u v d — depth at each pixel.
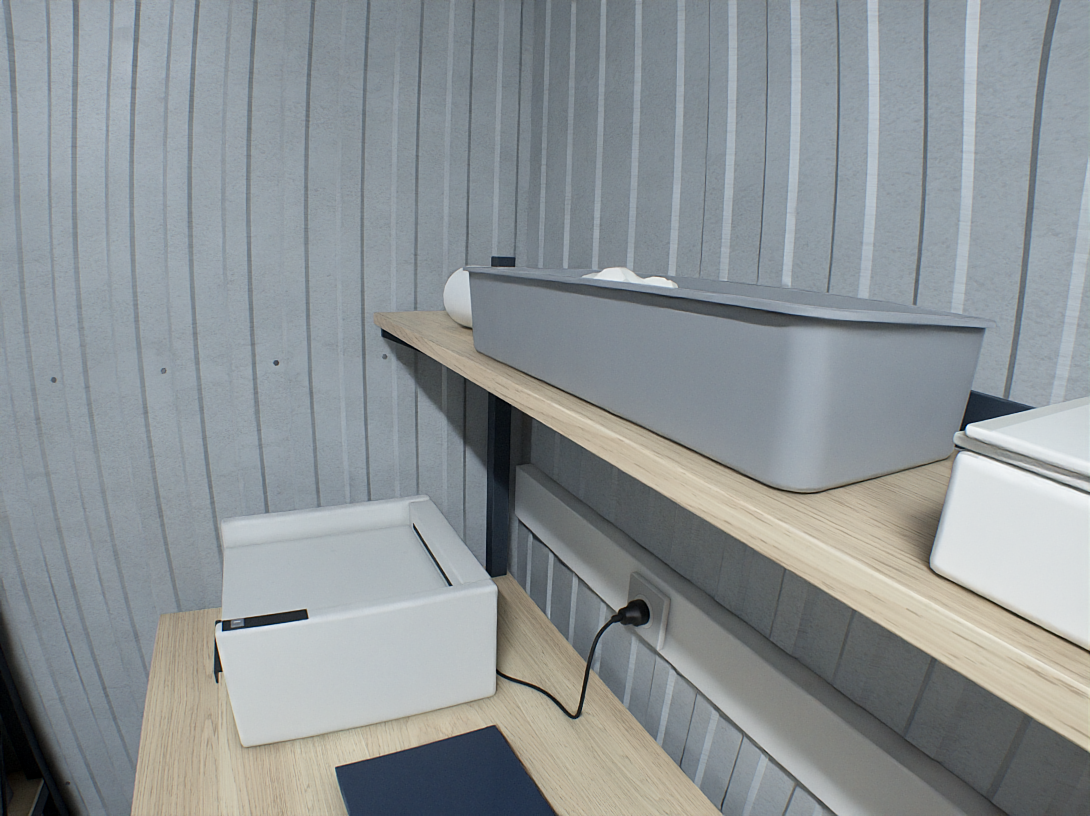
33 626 0.948
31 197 0.796
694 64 0.688
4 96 0.731
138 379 0.945
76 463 0.929
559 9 0.971
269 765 0.709
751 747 0.686
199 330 0.975
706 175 0.693
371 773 0.689
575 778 0.725
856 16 0.460
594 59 0.883
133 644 1.043
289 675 0.730
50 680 0.982
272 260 0.998
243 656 0.698
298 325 1.040
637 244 0.850
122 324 0.911
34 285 0.834
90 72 0.782
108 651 1.029
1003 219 0.382
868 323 0.249
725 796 0.733
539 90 1.063
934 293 0.446
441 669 0.825
